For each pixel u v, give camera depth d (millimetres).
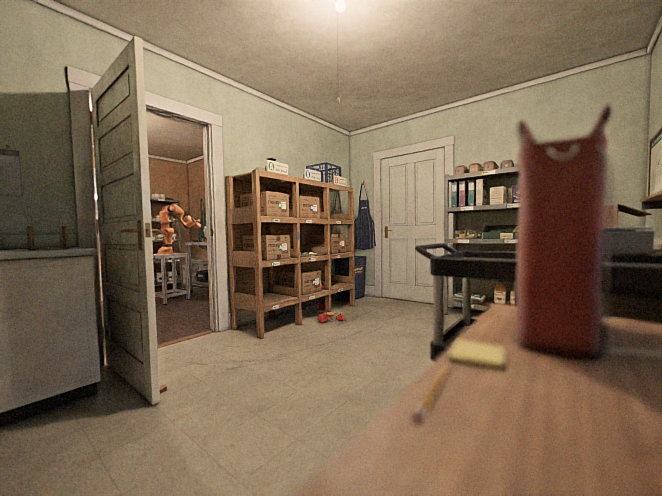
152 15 2100
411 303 3987
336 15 2130
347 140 4572
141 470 1210
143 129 1600
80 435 1431
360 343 2568
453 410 349
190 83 2682
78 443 1376
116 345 2042
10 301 1470
